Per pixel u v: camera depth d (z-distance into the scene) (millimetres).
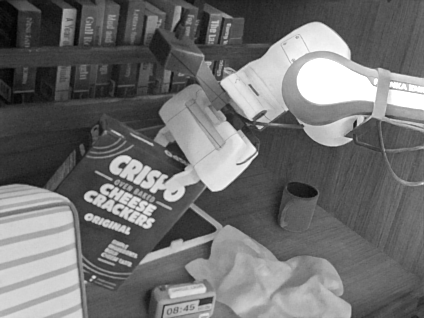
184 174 892
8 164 1311
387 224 1532
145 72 1253
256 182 1679
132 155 873
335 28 1552
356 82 847
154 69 1288
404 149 885
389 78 855
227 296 1223
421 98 860
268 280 1287
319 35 948
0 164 1297
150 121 1581
